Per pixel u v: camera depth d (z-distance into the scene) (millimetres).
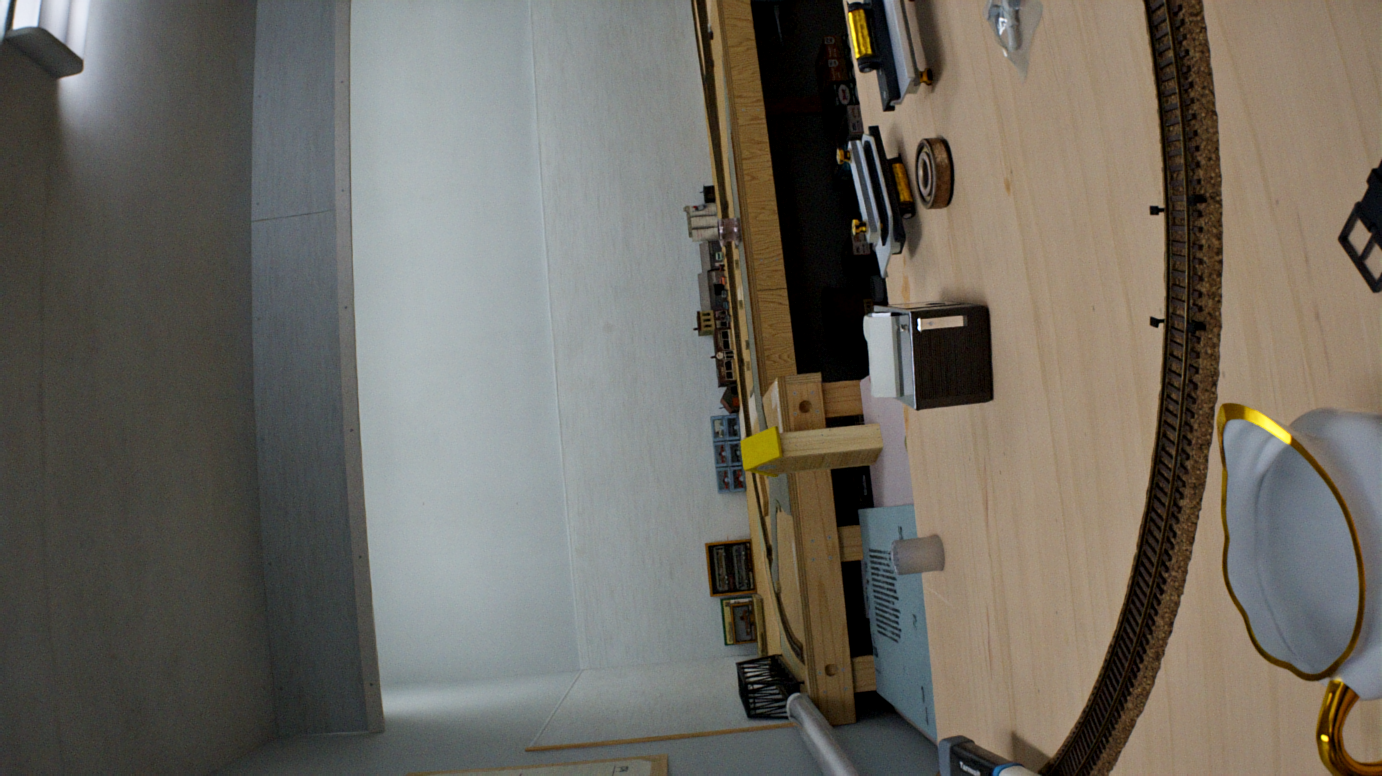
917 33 754
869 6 737
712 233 3167
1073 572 557
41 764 1302
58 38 1398
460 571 3102
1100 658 524
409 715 2444
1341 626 267
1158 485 433
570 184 3239
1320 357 310
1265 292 341
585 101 3277
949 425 794
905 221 866
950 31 673
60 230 1513
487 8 3339
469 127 3282
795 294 3229
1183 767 428
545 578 3104
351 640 2256
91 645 1499
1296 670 242
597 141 3259
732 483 3079
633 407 3152
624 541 3100
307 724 2229
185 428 1945
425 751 1986
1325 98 287
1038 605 620
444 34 3324
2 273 1342
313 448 2310
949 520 819
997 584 702
